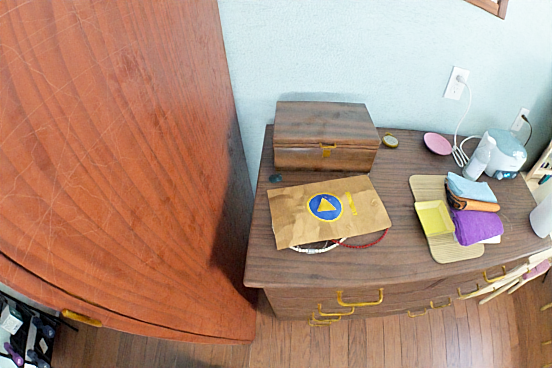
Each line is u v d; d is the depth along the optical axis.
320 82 0.598
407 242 0.418
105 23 0.140
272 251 0.430
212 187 0.481
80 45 0.120
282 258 0.420
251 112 0.693
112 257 0.181
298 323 1.094
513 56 0.383
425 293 0.555
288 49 0.530
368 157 0.504
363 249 0.419
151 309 0.234
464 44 0.423
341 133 0.482
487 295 0.993
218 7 0.424
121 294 0.185
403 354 0.902
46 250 0.104
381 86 0.584
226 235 0.584
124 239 0.202
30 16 0.060
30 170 0.094
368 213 0.467
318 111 0.540
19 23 0.053
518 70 0.409
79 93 0.133
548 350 0.473
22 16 0.053
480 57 0.434
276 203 0.494
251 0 0.431
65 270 0.120
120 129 0.195
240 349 1.008
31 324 0.718
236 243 0.688
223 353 0.992
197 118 0.390
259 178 0.550
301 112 0.539
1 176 0.068
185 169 0.353
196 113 0.384
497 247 0.371
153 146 0.259
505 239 0.379
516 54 0.372
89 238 0.153
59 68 0.106
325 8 0.436
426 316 1.018
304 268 0.405
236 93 0.642
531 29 0.280
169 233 0.300
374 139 0.467
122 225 0.201
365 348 0.964
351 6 0.423
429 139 0.607
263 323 1.103
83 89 0.137
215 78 0.465
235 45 0.526
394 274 0.379
